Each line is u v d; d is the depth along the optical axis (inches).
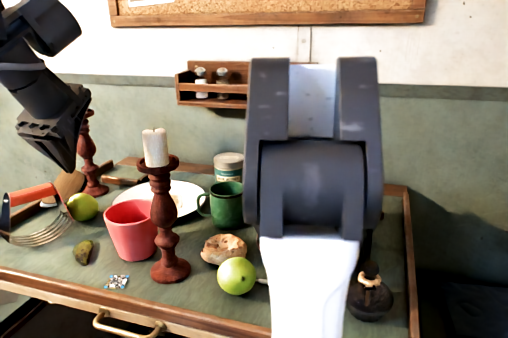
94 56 49.82
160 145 25.40
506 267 42.97
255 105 10.85
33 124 21.69
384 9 37.05
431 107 39.36
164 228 28.11
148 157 25.67
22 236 34.79
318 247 10.22
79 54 50.44
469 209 41.92
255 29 42.07
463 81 37.59
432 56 37.64
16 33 18.95
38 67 19.56
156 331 25.00
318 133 12.29
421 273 46.50
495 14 34.83
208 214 36.34
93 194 42.21
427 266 45.92
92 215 37.12
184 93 44.83
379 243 32.88
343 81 10.81
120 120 52.25
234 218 34.89
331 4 38.35
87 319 53.38
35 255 32.53
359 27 38.74
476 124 38.63
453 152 40.29
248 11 41.14
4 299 43.57
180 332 25.27
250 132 10.60
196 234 34.91
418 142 41.03
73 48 50.39
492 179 40.05
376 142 10.15
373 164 9.97
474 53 36.45
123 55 48.42
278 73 11.10
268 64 11.23
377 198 9.90
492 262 43.27
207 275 29.53
